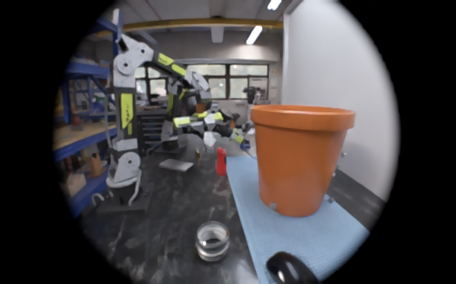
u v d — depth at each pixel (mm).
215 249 260
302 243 301
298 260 235
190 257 281
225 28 4121
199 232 300
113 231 326
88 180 981
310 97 852
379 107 427
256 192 492
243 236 333
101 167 1127
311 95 840
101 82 4209
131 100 389
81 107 3698
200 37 4320
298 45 944
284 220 371
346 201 425
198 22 2850
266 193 408
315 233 323
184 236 331
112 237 308
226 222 375
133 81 389
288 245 300
